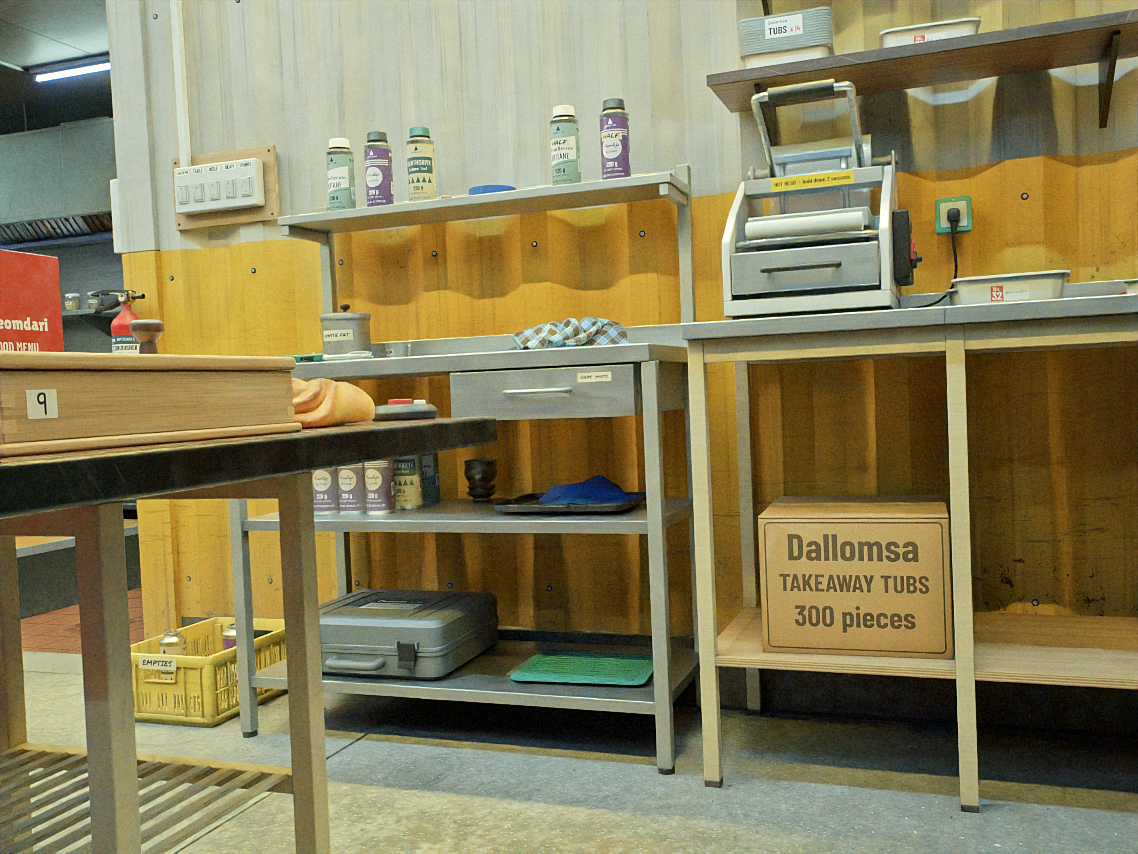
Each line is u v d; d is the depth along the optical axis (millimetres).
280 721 2507
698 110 2463
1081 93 2186
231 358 806
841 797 1911
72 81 5694
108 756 783
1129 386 2174
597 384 2065
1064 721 2223
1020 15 2185
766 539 1975
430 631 2272
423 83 2667
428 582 2755
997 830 1751
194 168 2862
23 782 1041
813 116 2374
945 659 1888
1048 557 2217
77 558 784
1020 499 2230
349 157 2588
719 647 2038
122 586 795
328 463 850
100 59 5286
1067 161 2192
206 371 786
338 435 865
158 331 754
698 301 2485
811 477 2410
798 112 2379
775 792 1946
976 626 2123
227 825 1906
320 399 989
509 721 2429
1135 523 2181
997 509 2263
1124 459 2189
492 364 2137
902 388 2302
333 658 2331
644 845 1745
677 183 2280
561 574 2602
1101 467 2207
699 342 1947
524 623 2671
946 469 2313
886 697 2346
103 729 783
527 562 2648
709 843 1743
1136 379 2163
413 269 2725
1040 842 1701
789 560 1964
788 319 1862
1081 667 1805
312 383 1009
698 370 1951
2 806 981
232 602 2996
